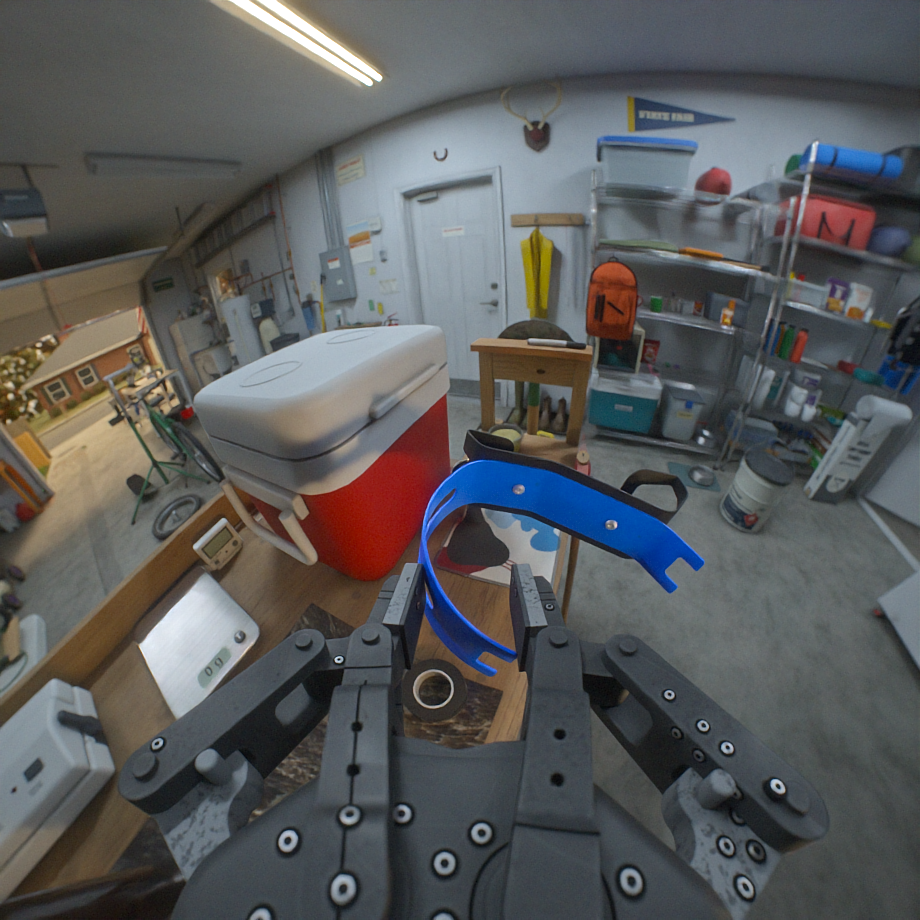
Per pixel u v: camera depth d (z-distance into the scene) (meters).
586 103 1.081
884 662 0.469
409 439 0.369
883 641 0.526
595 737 0.702
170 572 0.351
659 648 0.919
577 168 1.401
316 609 0.344
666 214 1.347
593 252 1.396
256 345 3.263
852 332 1.033
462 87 1.171
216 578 0.377
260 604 0.346
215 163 1.351
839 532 1.053
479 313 2.468
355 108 1.270
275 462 0.250
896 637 0.506
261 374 0.300
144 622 0.275
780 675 0.644
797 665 0.641
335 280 2.558
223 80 0.661
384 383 0.291
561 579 1.282
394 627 0.078
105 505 1.919
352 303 2.756
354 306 2.769
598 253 1.692
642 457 1.976
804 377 1.234
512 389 2.657
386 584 0.103
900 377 0.767
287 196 2.204
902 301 0.733
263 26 0.445
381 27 0.619
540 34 0.686
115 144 0.687
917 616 0.431
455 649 0.108
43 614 0.877
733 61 0.549
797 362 1.146
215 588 0.343
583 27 0.607
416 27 0.644
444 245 2.204
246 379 0.294
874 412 0.841
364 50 0.745
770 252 1.125
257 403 0.225
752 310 1.402
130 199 1.234
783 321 1.181
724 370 1.703
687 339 1.770
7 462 1.577
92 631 0.215
